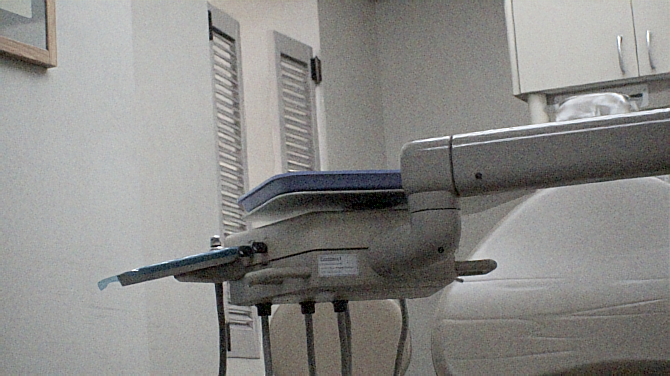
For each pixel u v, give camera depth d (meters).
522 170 1.775
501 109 5.653
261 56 5.451
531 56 4.403
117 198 3.383
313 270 1.897
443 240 1.804
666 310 2.717
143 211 4.137
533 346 2.734
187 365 4.253
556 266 2.823
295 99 5.166
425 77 5.783
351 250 1.908
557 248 2.847
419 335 5.687
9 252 2.987
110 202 3.355
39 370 3.030
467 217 5.662
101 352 3.247
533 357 2.724
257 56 5.457
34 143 3.112
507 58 5.664
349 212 1.913
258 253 1.986
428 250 1.810
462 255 5.654
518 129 1.790
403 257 1.846
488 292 2.803
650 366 2.679
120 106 3.441
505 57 5.667
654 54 4.261
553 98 4.434
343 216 1.908
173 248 4.262
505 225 2.900
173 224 4.278
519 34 4.424
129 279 2.002
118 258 3.357
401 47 5.833
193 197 4.403
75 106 3.270
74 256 3.198
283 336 4.136
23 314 3.004
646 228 2.832
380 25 5.877
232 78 4.880
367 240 1.912
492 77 5.679
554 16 4.388
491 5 5.709
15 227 3.016
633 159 1.733
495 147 1.788
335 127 5.403
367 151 5.647
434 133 5.746
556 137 1.765
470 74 5.714
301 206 1.973
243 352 4.652
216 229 4.507
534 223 2.890
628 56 4.290
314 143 5.264
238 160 4.846
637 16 4.291
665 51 4.250
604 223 2.859
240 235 2.057
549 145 1.767
